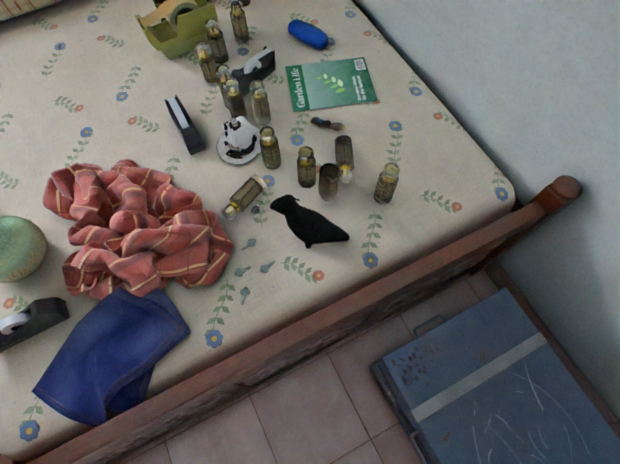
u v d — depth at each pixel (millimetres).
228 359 777
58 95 1183
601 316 1028
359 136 1090
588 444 923
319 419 1233
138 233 823
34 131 1123
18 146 1099
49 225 973
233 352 868
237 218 976
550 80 870
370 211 984
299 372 1296
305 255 933
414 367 1005
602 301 1003
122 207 946
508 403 965
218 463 1181
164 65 1223
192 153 1059
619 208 848
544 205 952
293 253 935
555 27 805
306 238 871
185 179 1031
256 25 1302
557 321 1202
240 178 1030
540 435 933
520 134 1019
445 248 894
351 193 1008
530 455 914
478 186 1015
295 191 1011
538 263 1170
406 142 1078
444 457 914
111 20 1322
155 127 1113
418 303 1397
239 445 1202
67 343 834
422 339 1036
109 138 1100
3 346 820
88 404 790
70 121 1136
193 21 1158
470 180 1023
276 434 1215
